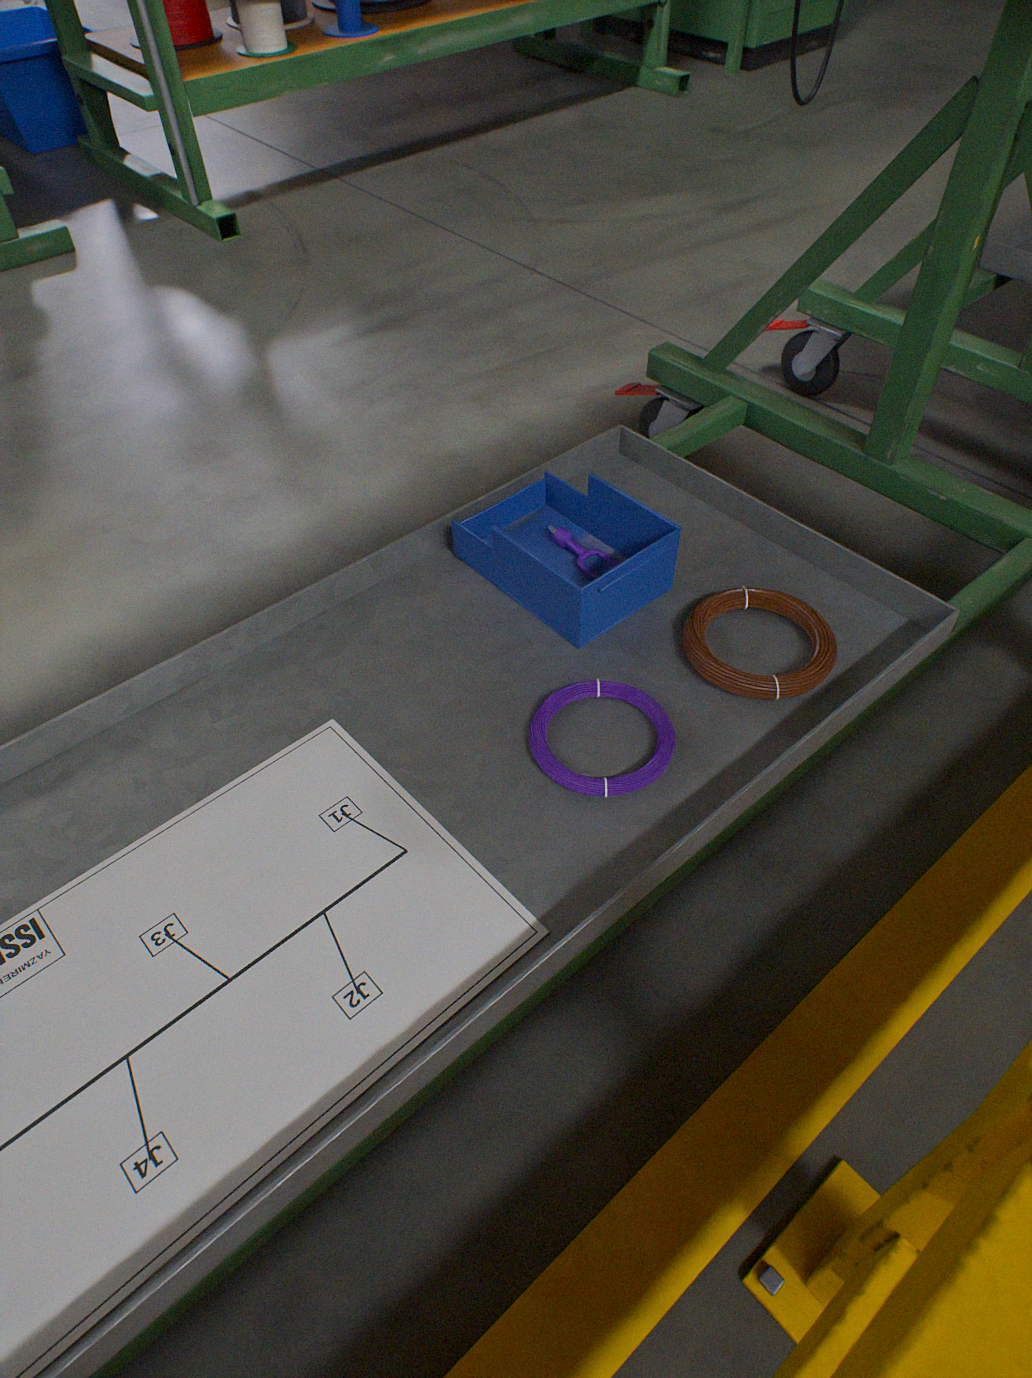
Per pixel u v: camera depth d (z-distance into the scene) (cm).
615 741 76.6
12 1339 49.4
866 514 124.1
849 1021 77.0
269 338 162.3
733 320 163.2
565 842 69.9
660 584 87.4
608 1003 78.5
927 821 90.4
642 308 167.2
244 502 129.1
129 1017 61.2
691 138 229.0
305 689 81.4
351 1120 53.1
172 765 75.8
